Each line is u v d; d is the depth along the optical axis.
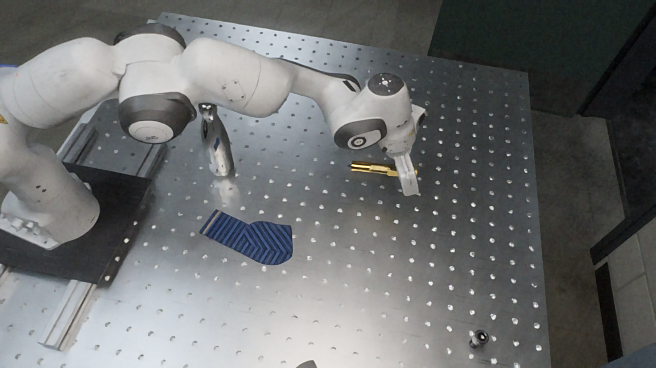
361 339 1.028
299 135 1.359
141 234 1.151
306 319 1.048
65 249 1.069
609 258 1.944
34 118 0.758
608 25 2.089
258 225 1.177
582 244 2.107
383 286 1.102
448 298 1.092
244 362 0.989
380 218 1.209
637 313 1.697
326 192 1.259
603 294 1.929
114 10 2.918
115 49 0.754
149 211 1.189
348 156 1.322
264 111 0.808
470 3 2.182
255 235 1.158
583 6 2.052
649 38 2.144
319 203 1.227
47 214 1.006
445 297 1.093
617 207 2.233
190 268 1.105
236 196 1.227
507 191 1.278
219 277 1.096
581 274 2.021
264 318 1.045
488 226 1.210
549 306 1.930
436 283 1.112
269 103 0.797
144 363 0.978
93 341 0.999
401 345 1.024
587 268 2.039
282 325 1.037
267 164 1.293
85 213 1.079
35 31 2.769
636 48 2.182
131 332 1.014
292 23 2.928
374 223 1.200
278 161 1.300
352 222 1.198
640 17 2.024
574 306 1.935
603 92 2.416
